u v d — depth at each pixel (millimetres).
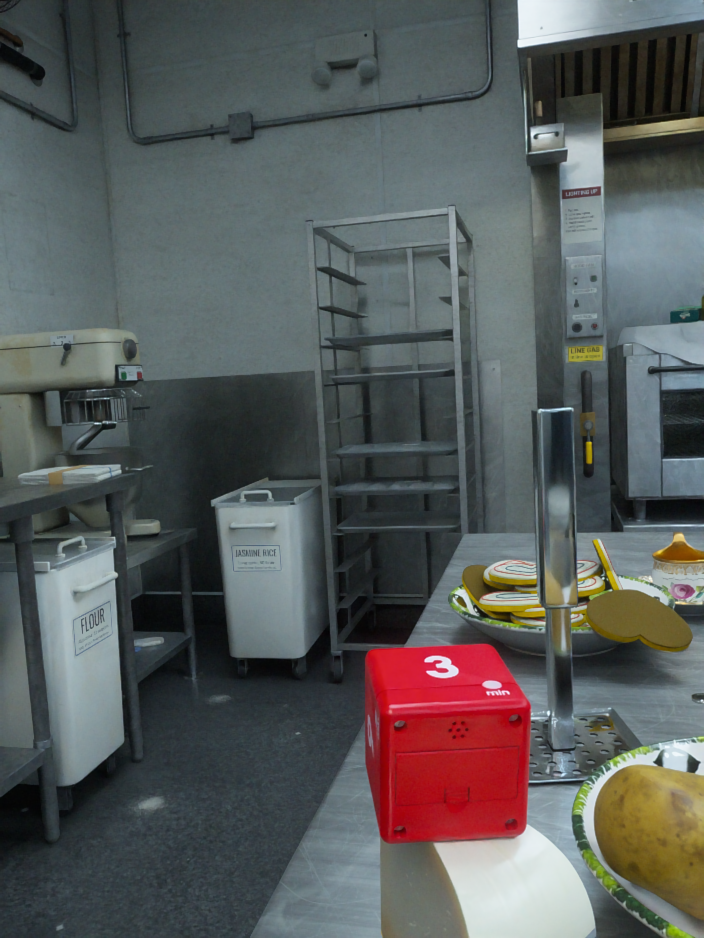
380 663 350
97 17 3757
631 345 2669
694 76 2991
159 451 3940
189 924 1753
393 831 323
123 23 3716
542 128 2349
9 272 3131
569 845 484
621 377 2748
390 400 3639
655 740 613
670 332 2661
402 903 373
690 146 3229
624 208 3314
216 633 3831
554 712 599
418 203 3511
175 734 2728
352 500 3737
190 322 3826
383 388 3640
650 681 728
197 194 3743
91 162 3718
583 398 2622
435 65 3426
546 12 2151
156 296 3851
